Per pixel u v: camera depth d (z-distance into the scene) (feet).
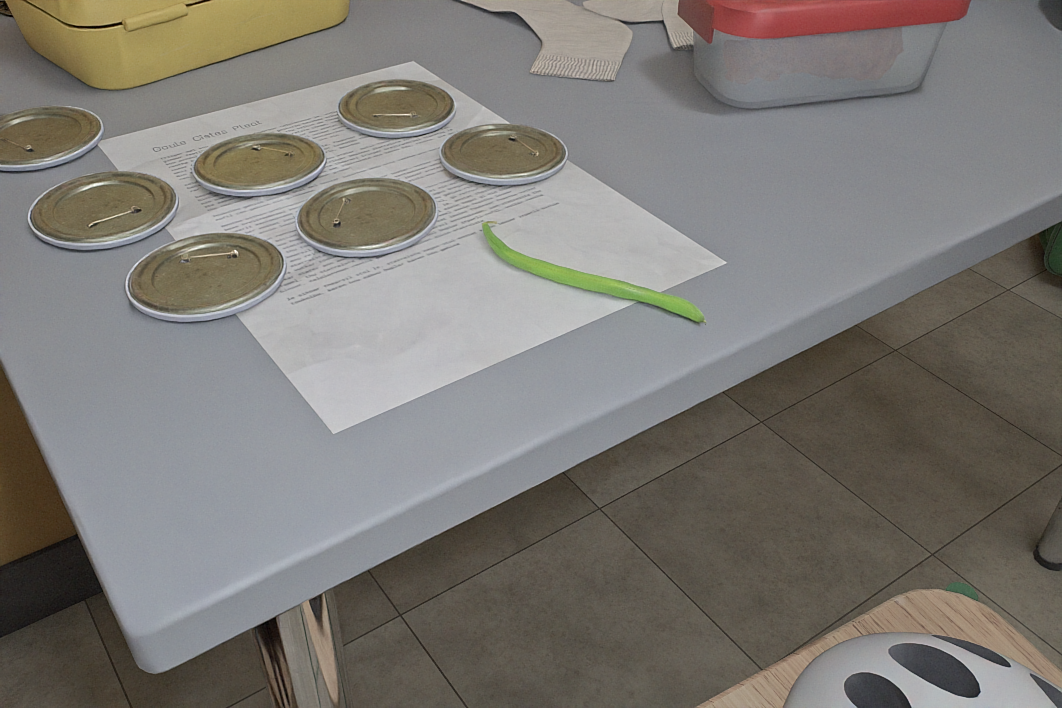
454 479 1.198
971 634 2.107
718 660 3.783
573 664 3.762
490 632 3.870
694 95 2.063
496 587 4.040
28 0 2.025
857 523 4.331
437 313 1.457
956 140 1.916
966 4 1.948
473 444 1.244
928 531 4.300
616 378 1.347
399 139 1.890
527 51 2.237
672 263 1.567
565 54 2.206
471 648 3.813
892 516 4.365
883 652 1.622
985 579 4.100
